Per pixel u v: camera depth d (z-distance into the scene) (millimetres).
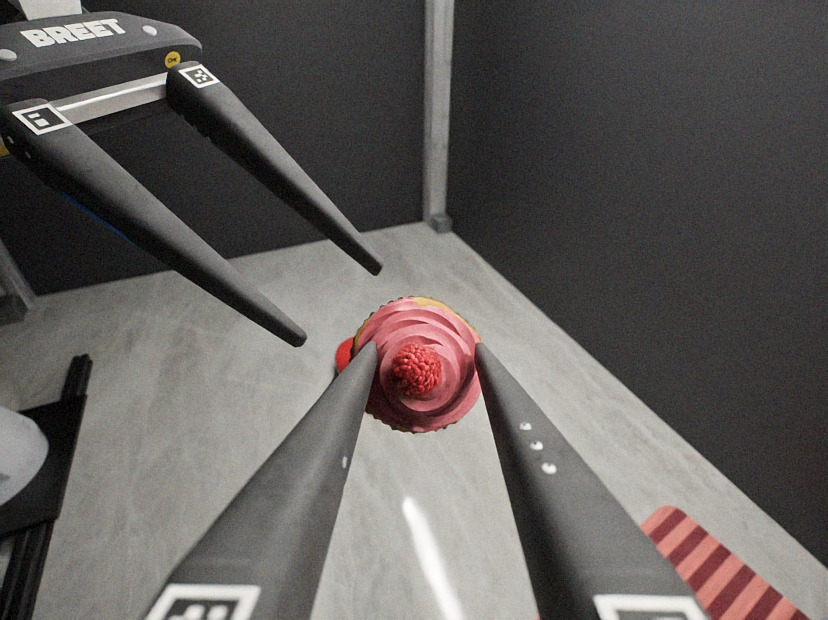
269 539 71
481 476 507
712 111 422
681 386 529
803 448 418
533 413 116
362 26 781
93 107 192
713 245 452
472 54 770
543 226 701
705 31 411
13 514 446
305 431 106
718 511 471
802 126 360
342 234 211
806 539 435
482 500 483
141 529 459
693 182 456
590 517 76
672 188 479
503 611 397
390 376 169
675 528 454
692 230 469
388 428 562
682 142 456
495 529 457
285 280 849
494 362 156
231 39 715
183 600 60
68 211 754
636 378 594
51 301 796
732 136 410
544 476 89
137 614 397
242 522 75
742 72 390
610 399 600
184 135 762
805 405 407
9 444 461
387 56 825
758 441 457
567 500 81
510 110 708
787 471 437
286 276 861
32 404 598
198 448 540
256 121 217
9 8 178
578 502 80
